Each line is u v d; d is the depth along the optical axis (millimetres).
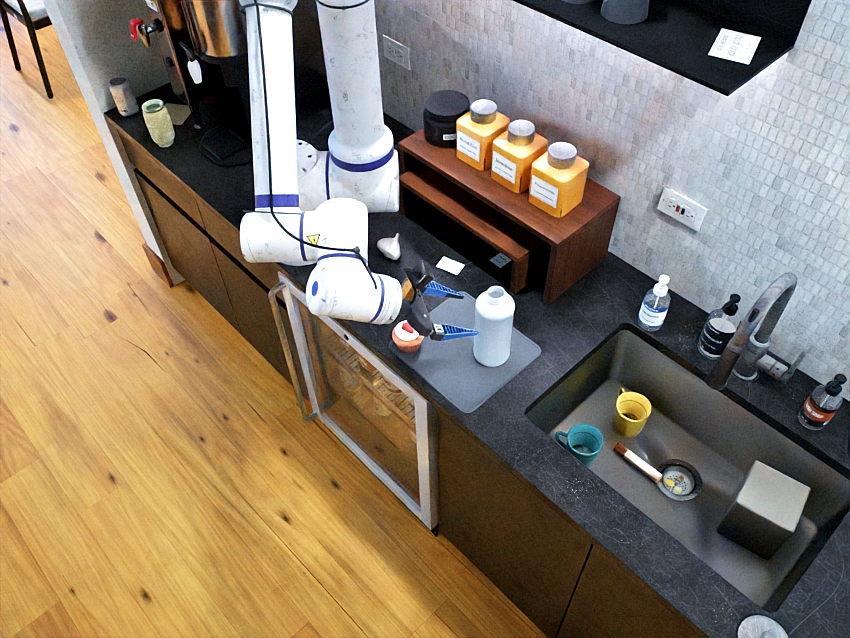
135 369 2817
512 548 1855
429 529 2336
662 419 1865
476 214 1858
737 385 1651
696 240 1696
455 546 2213
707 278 1735
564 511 1465
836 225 1409
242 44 2001
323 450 2562
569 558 1621
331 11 1432
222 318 2975
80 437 2623
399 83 2238
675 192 1659
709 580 1366
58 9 2159
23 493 2482
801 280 1539
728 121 1462
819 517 1646
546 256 1856
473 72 1956
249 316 2540
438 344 1750
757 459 1701
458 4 1856
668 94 1534
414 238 1995
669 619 1421
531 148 1713
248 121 2172
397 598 2218
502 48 1825
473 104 1778
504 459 1546
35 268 3196
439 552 2309
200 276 2758
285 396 2716
